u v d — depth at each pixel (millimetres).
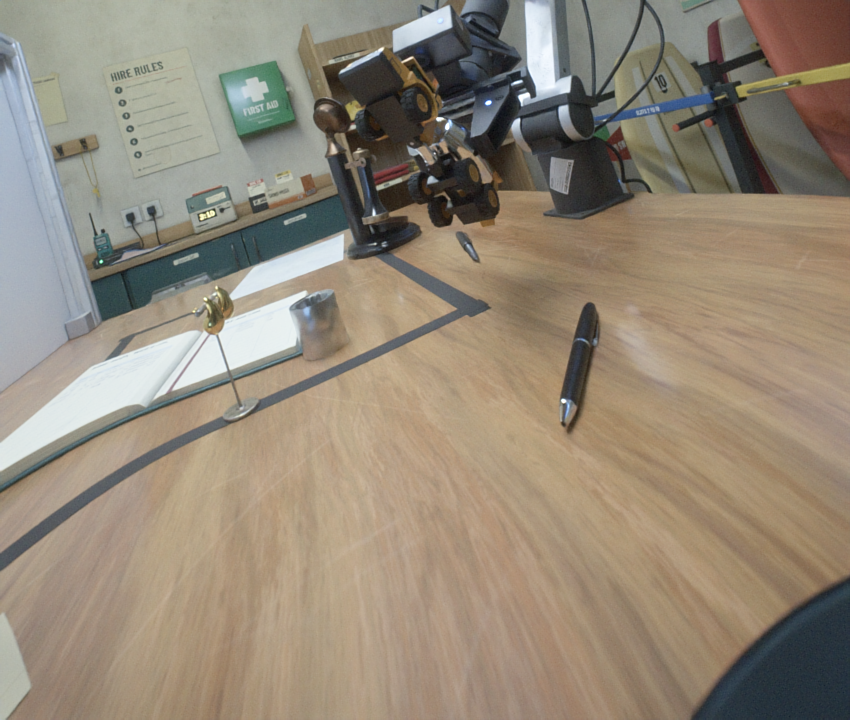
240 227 2102
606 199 648
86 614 269
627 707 162
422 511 225
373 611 196
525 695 167
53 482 403
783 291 308
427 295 526
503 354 347
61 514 355
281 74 2693
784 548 183
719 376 250
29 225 949
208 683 209
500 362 338
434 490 235
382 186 2313
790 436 214
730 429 220
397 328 462
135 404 455
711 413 229
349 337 481
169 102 2516
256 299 783
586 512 200
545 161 660
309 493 264
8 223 880
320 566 219
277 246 2142
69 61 2423
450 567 197
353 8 2863
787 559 181
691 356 272
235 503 279
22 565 332
